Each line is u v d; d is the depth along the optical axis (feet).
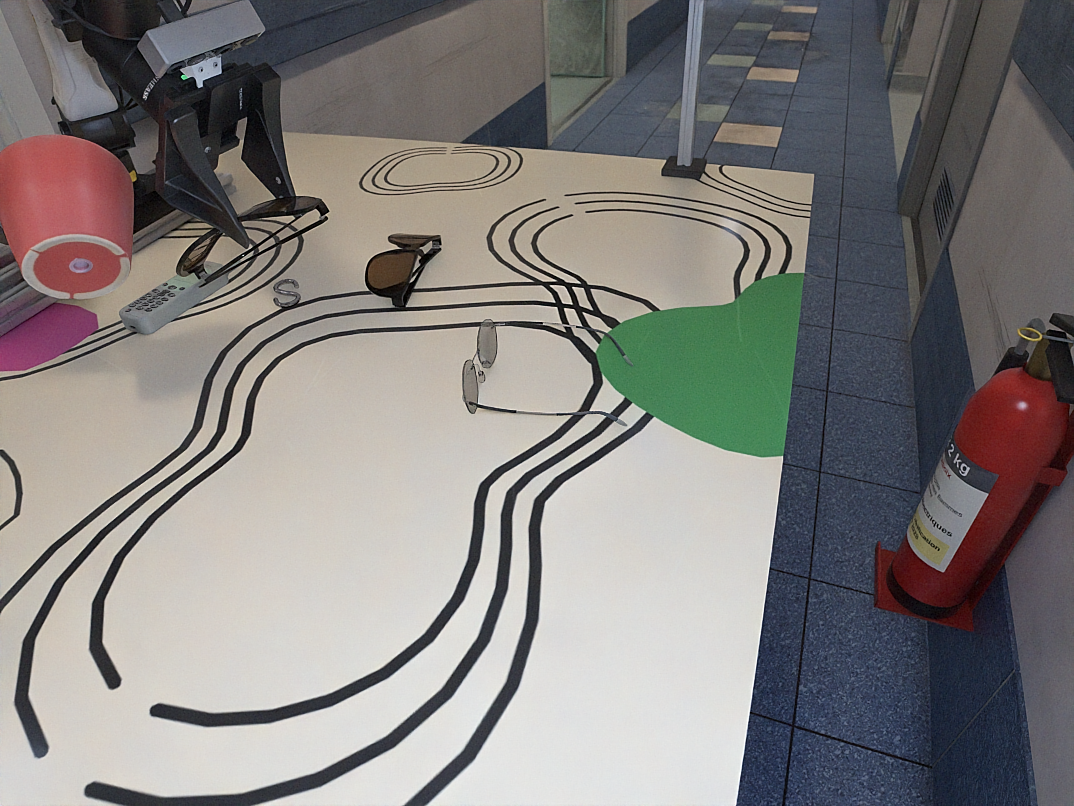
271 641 1.418
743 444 1.818
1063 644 2.364
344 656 1.385
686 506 1.659
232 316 2.471
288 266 2.759
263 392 2.101
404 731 1.257
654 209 3.013
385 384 2.102
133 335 2.406
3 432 2.008
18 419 2.055
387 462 1.830
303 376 2.156
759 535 1.577
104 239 1.632
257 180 3.563
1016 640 2.757
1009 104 4.409
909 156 8.281
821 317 6.530
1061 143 3.350
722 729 1.231
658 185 3.226
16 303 2.485
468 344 2.250
